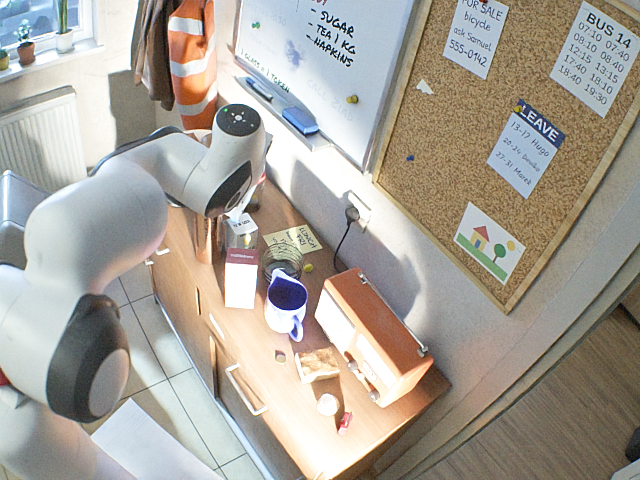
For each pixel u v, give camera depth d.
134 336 1.905
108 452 0.848
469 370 1.024
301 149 1.303
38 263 0.340
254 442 1.523
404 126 0.920
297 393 0.990
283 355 1.050
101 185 0.393
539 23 0.580
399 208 1.017
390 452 1.490
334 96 1.074
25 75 1.709
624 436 1.915
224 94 1.601
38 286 0.335
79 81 1.957
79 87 1.981
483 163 0.787
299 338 1.018
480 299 0.927
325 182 1.261
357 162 1.094
